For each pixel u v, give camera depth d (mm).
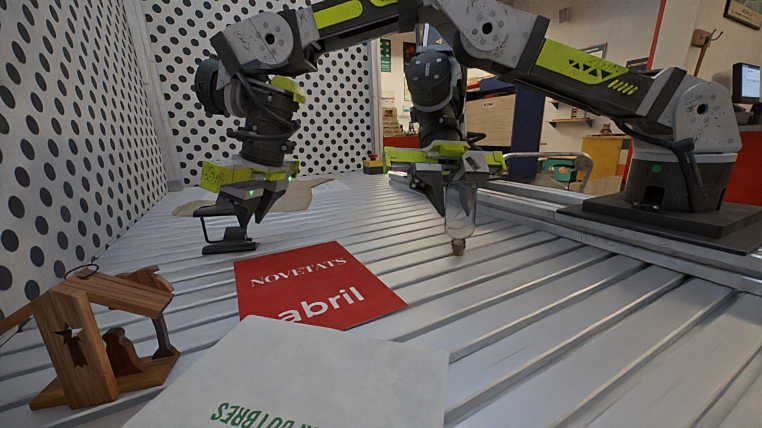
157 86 876
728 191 1690
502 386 200
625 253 374
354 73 1178
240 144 1052
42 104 362
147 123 827
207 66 353
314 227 533
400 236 471
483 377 199
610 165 4469
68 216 374
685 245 321
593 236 405
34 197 318
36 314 167
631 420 167
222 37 329
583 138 4734
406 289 313
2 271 260
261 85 353
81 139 442
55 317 169
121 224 530
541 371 217
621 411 173
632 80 320
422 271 352
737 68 1717
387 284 325
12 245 277
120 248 458
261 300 297
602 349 221
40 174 335
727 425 163
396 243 447
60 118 396
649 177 365
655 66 1693
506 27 312
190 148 985
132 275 199
